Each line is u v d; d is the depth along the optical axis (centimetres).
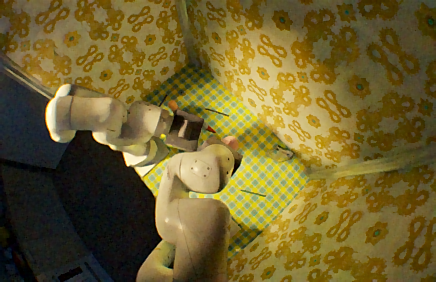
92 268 114.1
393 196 22.2
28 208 88.5
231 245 67.5
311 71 36.1
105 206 148.7
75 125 29.8
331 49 26.9
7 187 71.9
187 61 86.7
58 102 26.0
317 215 45.2
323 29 24.9
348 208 34.5
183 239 21.4
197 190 28.8
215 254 20.1
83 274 93.4
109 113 33.9
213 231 21.8
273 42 38.8
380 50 17.6
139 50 58.2
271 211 70.7
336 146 46.7
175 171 29.2
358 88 27.5
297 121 56.6
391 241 15.4
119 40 47.6
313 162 66.0
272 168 75.2
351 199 36.1
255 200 72.1
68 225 135.6
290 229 51.8
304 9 24.5
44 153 131.3
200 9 48.7
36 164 123.6
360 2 14.4
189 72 87.2
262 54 45.9
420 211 12.8
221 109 81.9
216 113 81.5
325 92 36.9
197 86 85.1
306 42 30.8
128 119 40.1
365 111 29.3
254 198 72.3
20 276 41.9
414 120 17.9
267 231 64.9
